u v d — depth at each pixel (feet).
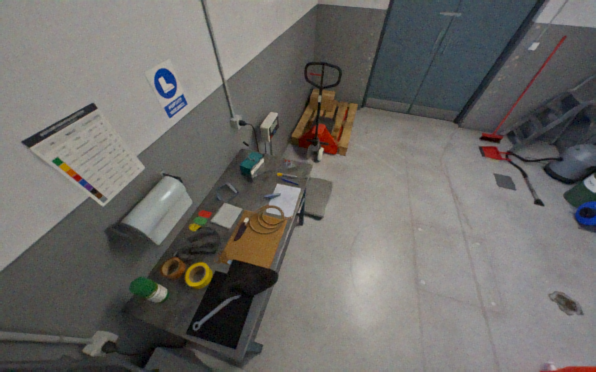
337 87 11.370
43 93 1.806
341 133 10.079
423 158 9.454
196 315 3.058
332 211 7.565
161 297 3.059
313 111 11.667
